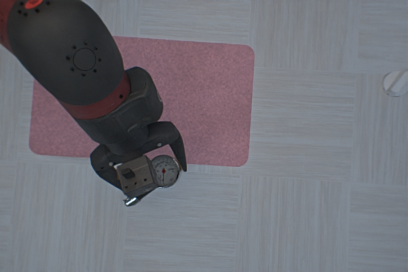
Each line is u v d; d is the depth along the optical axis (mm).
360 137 774
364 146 774
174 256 764
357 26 783
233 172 771
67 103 432
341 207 769
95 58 408
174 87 774
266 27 783
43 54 385
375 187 770
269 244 765
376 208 769
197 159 769
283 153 773
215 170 771
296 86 778
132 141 518
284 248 765
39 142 769
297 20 784
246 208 768
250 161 772
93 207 767
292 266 764
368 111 777
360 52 781
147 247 765
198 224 767
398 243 766
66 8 385
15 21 389
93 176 770
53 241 765
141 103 474
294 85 778
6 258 763
